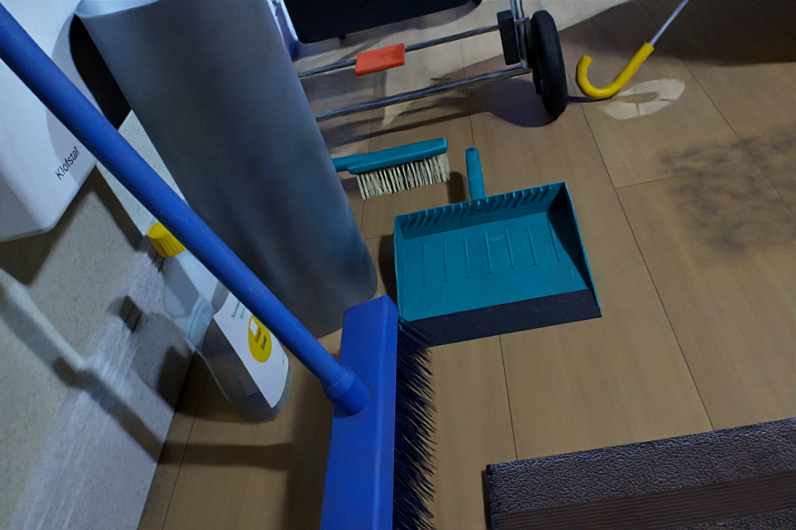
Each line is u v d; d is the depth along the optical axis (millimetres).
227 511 707
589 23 1388
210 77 646
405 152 1059
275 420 785
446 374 776
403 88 1369
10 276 636
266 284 810
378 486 557
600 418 686
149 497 744
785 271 774
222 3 626
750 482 591
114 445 710
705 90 1097
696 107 1066
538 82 1120
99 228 790
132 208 867
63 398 674
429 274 909
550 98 1070
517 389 736
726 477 599
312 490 702
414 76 1399
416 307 866
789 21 1203
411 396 697
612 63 1238
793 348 694
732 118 1021
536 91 1123
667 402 682
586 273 840
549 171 1030
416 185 1080
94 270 766
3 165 543
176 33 615
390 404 635
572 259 865
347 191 1125
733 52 1166
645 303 787
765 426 627
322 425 763
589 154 1039
